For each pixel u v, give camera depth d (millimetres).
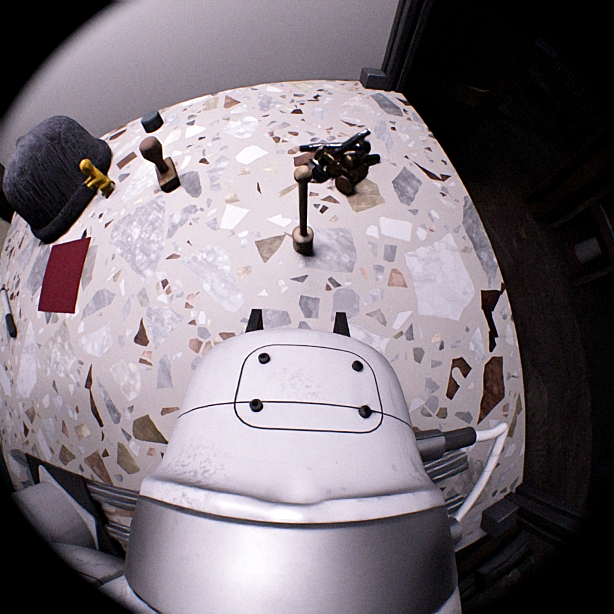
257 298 227
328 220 250
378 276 237
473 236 257
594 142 447
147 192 255
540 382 919
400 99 325
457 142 728
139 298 222
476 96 410
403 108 317
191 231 242
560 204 930
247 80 305
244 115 293
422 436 62
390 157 279
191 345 214
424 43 320
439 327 228
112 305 219
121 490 160
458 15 211
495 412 206
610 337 1010
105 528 128
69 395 188
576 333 1000
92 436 179
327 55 274
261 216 248
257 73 295
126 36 129
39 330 202
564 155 1618
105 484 161
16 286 214
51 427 171
